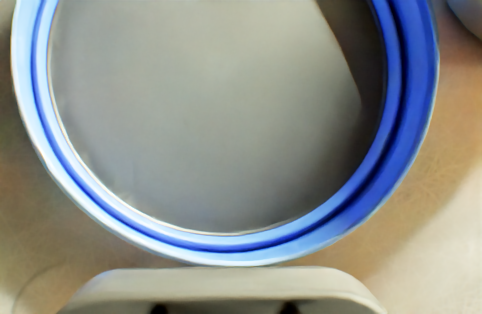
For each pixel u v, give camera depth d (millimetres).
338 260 502
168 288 143
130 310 140
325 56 509
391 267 505
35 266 480
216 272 160
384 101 511
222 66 499
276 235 486
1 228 480
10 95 488
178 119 493
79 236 485
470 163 518
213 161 494
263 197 497
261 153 498
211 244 481
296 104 503
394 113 502
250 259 475
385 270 505
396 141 501
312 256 500
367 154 504
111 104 490
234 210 494
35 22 484
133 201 488
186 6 501
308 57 507
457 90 521
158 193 489
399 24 510
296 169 500
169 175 491
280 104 501
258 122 499
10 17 493
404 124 500
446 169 515
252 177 496
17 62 469
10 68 463
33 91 481
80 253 484
